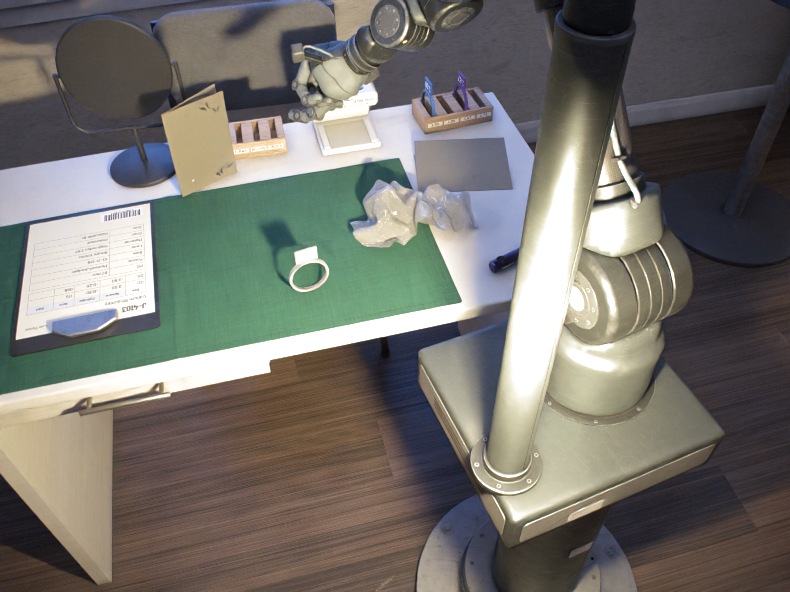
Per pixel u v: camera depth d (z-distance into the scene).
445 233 1.245
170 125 1.213
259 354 1.075
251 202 1.306
